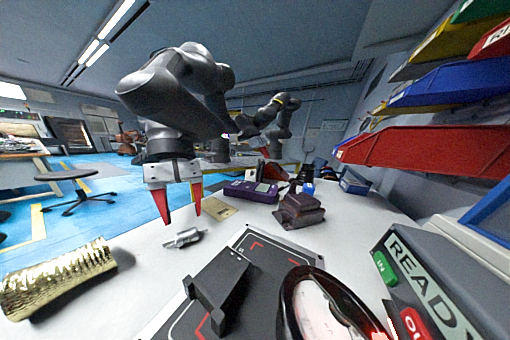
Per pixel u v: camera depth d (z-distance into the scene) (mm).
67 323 108
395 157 233
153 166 206
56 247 776
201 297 116
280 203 282
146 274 149
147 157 223
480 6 178
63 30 1473
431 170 216
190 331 106
